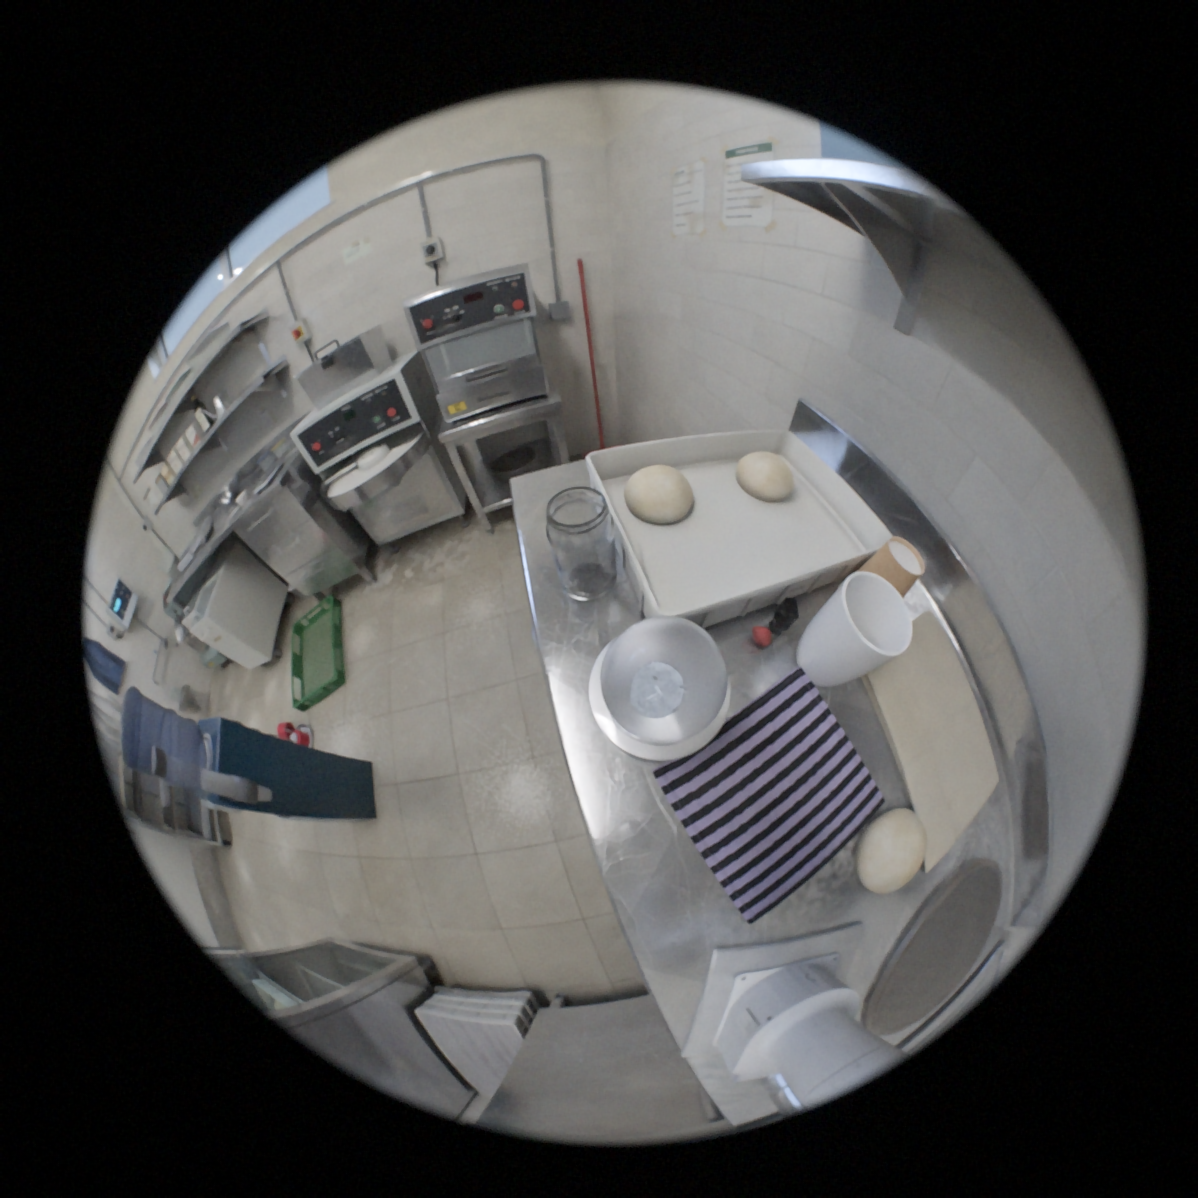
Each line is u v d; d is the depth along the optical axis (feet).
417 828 3.061
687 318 2.432
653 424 4.467
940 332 0.518
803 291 1.121
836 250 0.674
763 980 0.475
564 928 2.493
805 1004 0.285
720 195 0.900
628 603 1.269
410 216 1.289
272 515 2.808
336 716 3.788
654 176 1.102
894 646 0.776
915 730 0.889
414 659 4.287
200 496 2.495
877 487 1.379
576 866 2.922
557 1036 1.037
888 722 0.924
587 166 1.306
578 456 6.575
